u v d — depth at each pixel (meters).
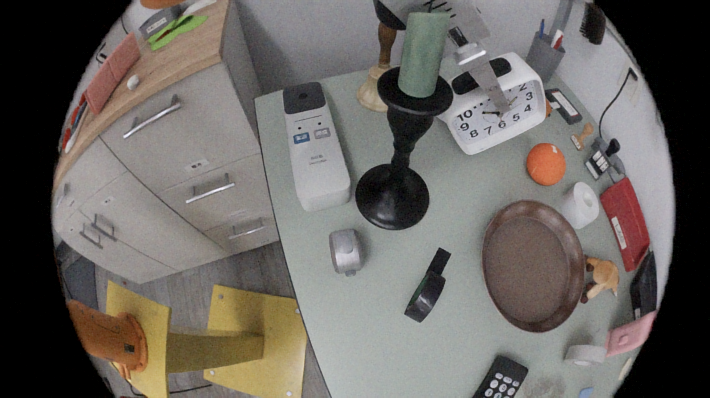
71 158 0.280
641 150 0.321
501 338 0.274
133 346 0.292
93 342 0.171
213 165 0.591
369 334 0.280
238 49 0.552
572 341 0.262
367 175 0.356
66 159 0.276
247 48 0.752
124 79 0.355
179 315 1.011
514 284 0.297
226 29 0.423
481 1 0.640
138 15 0.381
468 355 0.268
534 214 0.331
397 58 1.051
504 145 0.393
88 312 0.200
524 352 0.264
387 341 0.277
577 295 0.269
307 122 0.350
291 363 0.952
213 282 1.091
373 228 0.333
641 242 0.316
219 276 1.104
